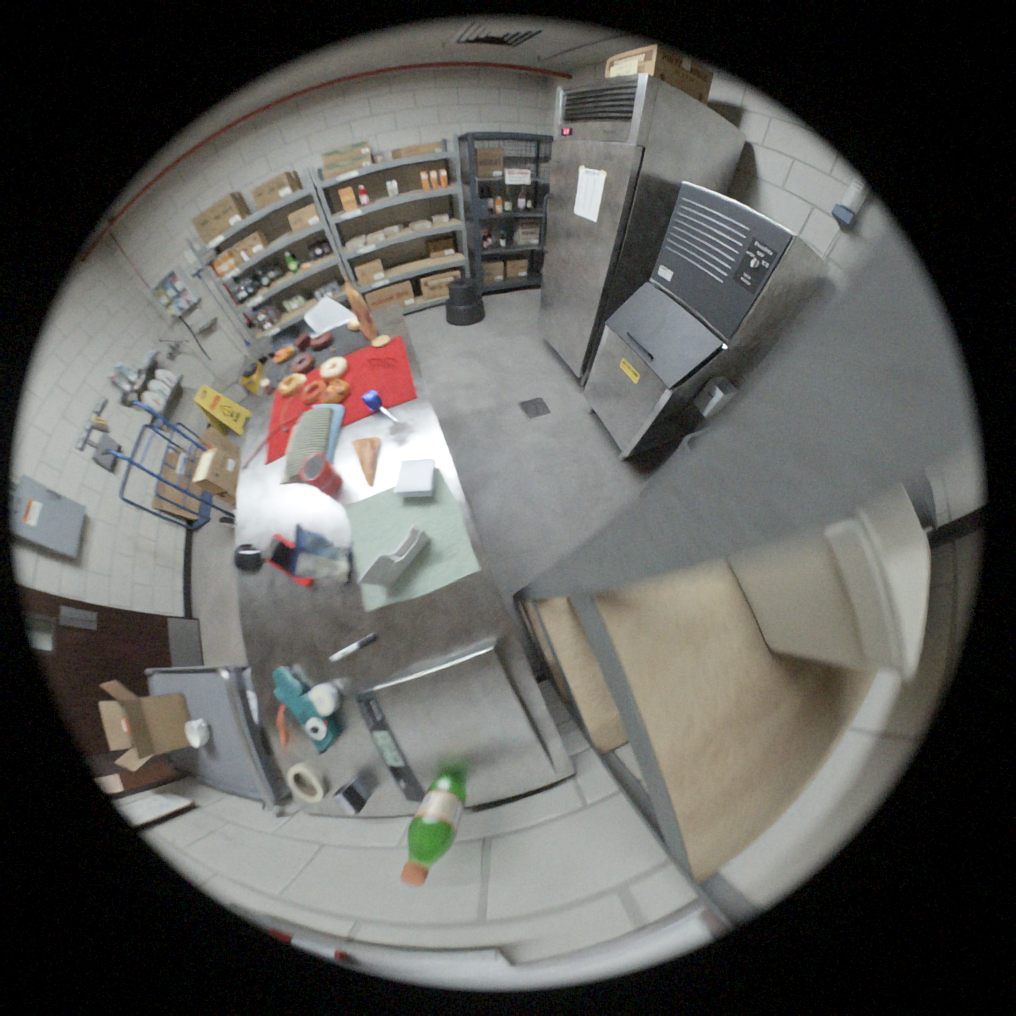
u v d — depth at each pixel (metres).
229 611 1.294
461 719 0.380
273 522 0.607
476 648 0.498
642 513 0.093
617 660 0.171
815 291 0.459
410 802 0.348
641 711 0.151
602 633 0.185
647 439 1.372
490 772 0.337
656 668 0.164
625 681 0.164
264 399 0.812
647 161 0.436
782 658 0.149
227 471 1.221
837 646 0.078
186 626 1.084
